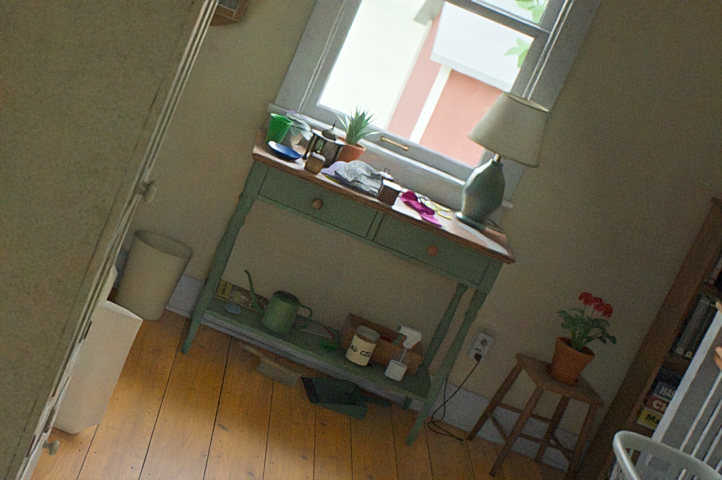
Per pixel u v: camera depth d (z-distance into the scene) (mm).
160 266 5803
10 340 3034
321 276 6012
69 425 4682
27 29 2860
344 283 6007
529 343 5966
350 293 6015
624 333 5901
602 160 5732
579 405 6005
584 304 5893
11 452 3100
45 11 2846
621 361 5933
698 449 4620
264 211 5974
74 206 2941
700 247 5639
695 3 5525
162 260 5793
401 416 5954
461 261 5462
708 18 5532
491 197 5565
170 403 5215
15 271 2994
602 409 5996
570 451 5702
